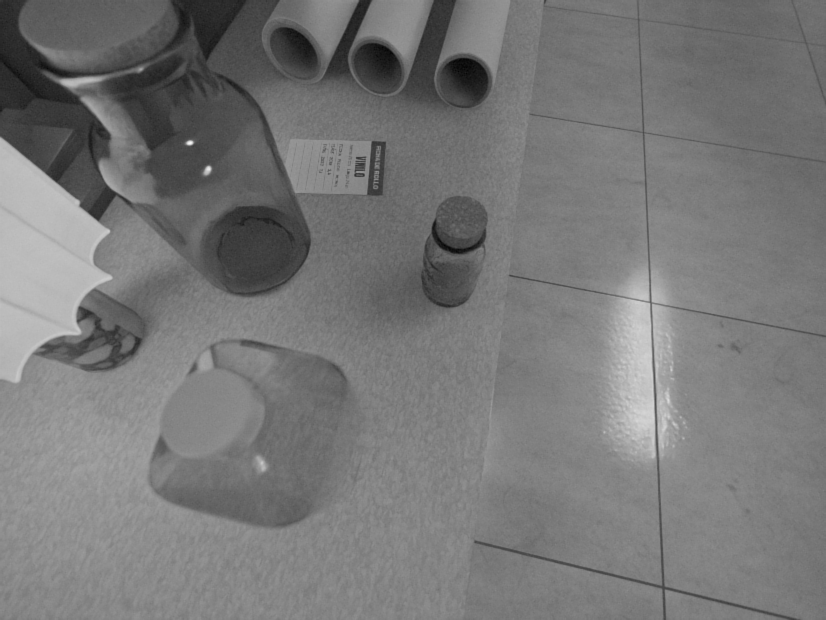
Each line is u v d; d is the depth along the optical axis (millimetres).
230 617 343
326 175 551
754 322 687
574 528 550
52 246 272
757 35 1033
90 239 328
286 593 351
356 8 719
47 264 279
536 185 808
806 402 630
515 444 596
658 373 646
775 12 1077
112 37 229
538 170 825
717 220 778
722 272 728
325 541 368
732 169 835
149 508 377
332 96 620
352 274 487
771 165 842
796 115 908
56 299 292
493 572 527
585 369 647
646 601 517
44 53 232
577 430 606
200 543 365
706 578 528
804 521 559
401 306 470
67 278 297
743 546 545
